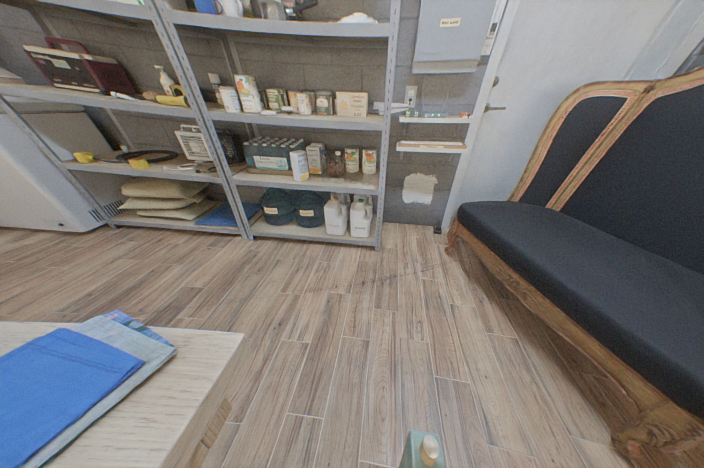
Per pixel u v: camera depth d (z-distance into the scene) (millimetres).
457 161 1746
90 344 258
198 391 228
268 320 1249
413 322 1250
